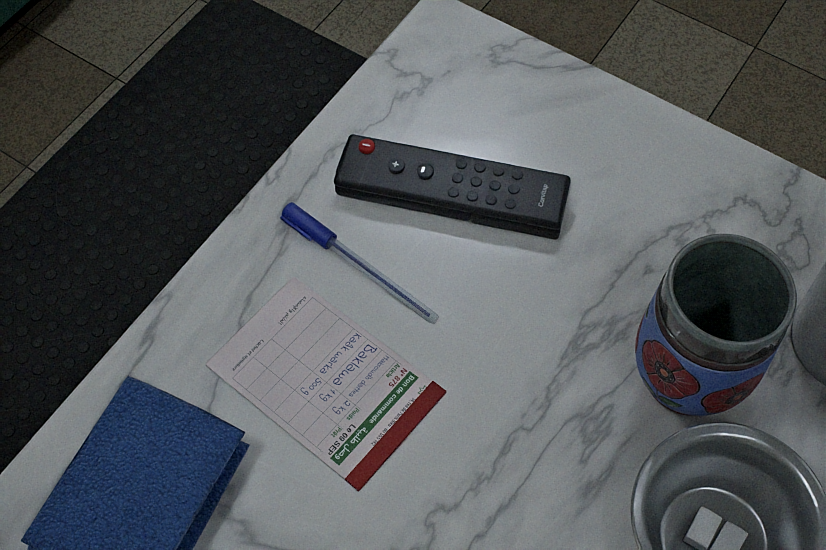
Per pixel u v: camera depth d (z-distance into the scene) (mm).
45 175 1916
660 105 833
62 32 2101
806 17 2098
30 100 2017
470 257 767
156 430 674
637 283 755
